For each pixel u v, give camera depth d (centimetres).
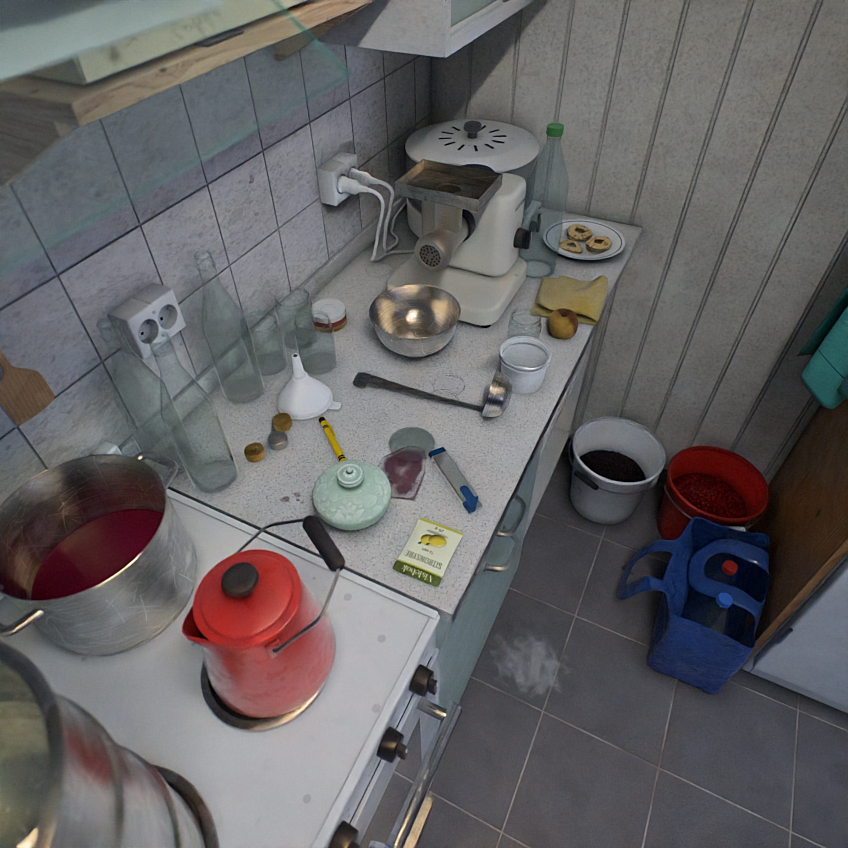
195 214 97.8
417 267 134.5
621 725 155.7
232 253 108.5
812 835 138.7
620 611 177.7
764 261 147.7
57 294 80.5
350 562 88.1
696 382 178.7
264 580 66.7
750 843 137.8
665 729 155.0
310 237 128.7
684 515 178.0
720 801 143.7
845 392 116.1
